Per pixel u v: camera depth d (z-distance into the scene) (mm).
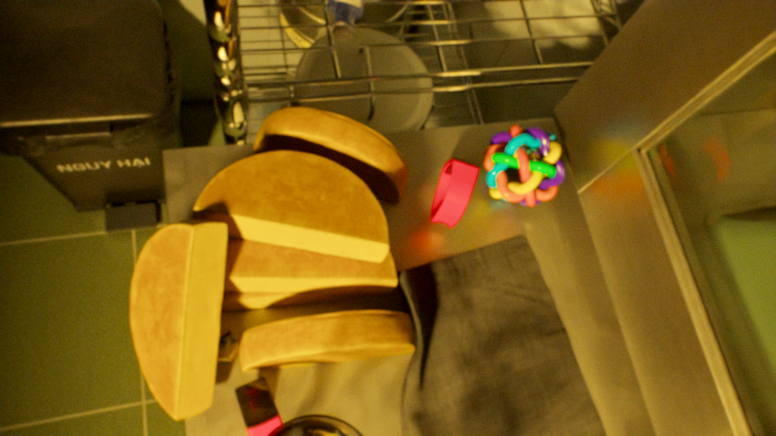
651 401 461
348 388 461
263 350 412
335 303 482
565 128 530
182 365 394
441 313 492
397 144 545
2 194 1355
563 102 528
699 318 406
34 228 1343
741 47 343
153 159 1181
